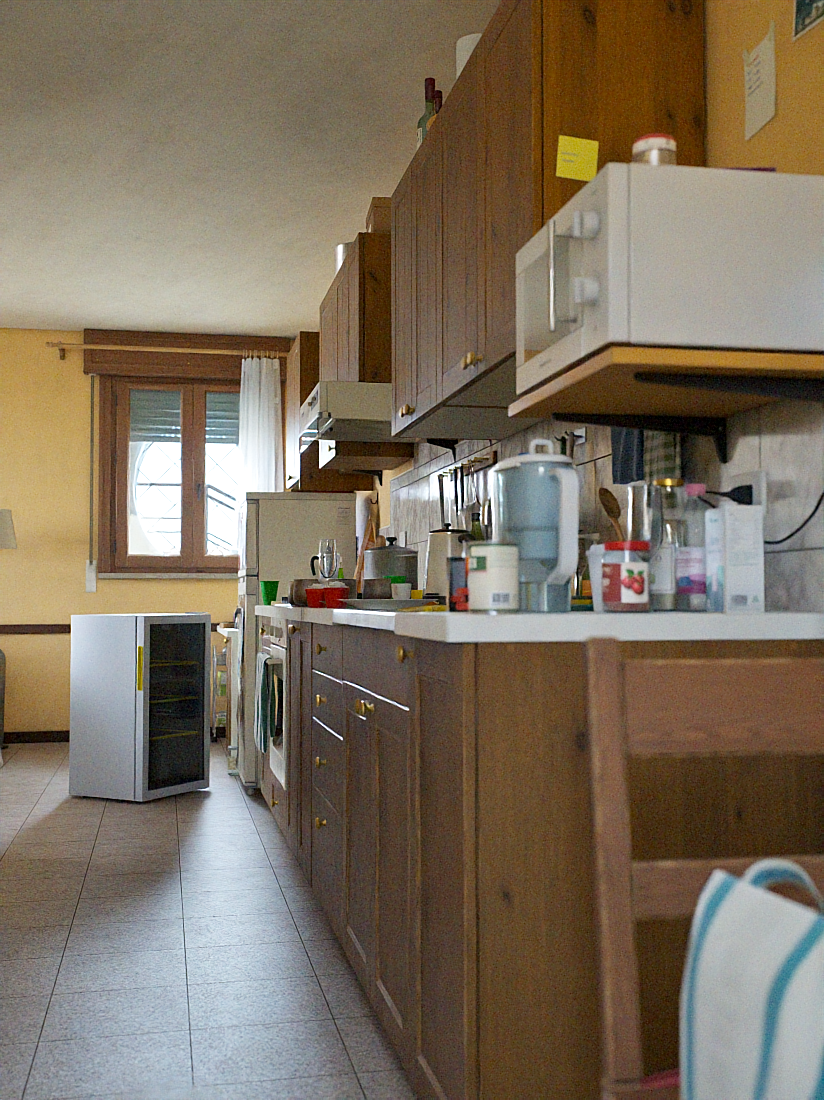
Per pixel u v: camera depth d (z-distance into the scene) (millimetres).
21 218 5727
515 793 1742
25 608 7949
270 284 6907
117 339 8053
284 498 5843
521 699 1750
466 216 2705
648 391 1904
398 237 3492
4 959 3145
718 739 1265
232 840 4671
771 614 1834
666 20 2279
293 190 5331
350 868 2797
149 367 8080
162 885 3942
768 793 1822
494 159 2478
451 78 4198
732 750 1266
